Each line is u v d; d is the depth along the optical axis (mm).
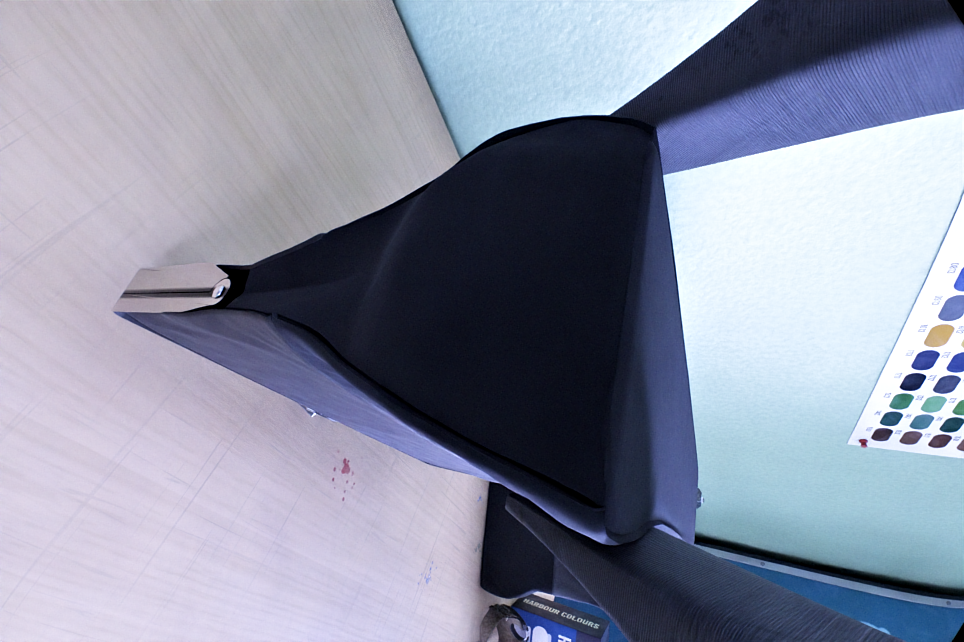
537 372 53
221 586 220
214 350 167
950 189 294
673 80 69
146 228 187
